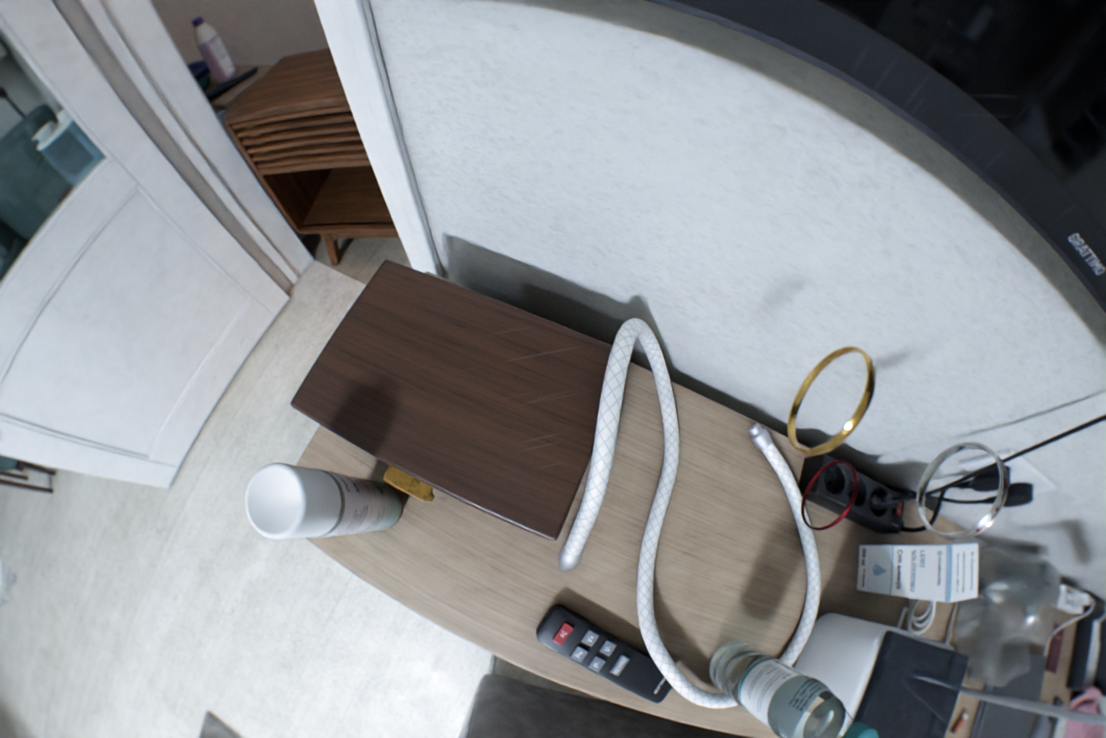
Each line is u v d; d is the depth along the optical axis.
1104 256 0.065
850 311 0.268
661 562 0.380
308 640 0.900
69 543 0.847
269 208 1.129
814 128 0.170
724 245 0.288
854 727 0.145
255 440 1.151
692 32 0.159
